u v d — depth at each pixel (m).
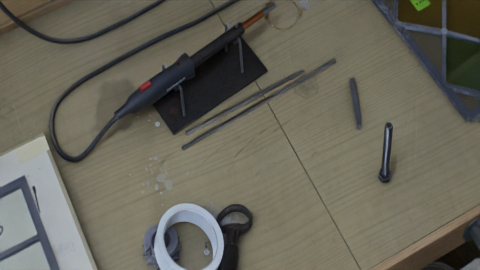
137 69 1.708
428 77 1.676
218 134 1.630
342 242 1.514
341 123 1.632
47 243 1.502
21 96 1.687
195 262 1.506
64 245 1.507
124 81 1.696
